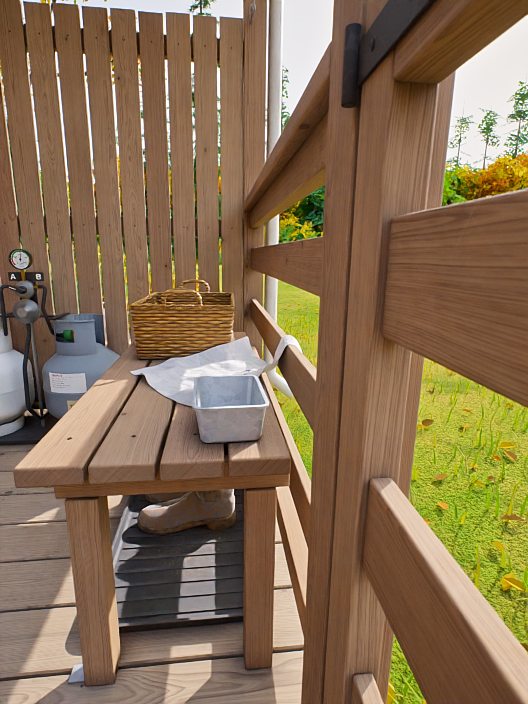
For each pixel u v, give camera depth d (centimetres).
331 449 41.6
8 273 150.6
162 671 70.9
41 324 171.8
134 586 88.4
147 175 163.3
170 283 174.2
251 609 68.4
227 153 164.9
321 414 45.5
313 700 51.1
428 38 22.1
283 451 57.4
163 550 99.2
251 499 63.5
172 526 105.0
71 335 156.6
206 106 160.1
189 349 104.8
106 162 160.5
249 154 165.1
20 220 161.6
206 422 57.6
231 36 155.5
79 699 66.3
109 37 151.9
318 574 47.7
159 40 153.0
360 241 32.6
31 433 158.8
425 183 28.6
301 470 78.2
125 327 176.2
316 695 49.5
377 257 29.5
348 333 35.9
